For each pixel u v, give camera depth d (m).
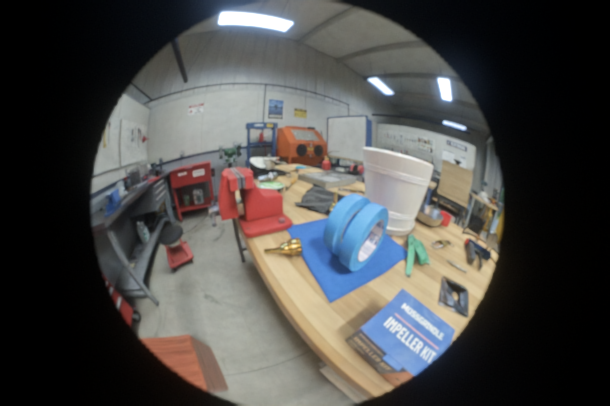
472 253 0.142
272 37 1.685
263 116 2.716
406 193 0.281
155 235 1.223
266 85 2.435
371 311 0.155
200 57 1.218
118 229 0.631
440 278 0.161
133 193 0.699
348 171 1.225
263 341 0.640
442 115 2.837
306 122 3.313
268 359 0.497
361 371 0.063
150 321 0.358
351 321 0.146
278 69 2.343
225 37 1.151
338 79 3.182
